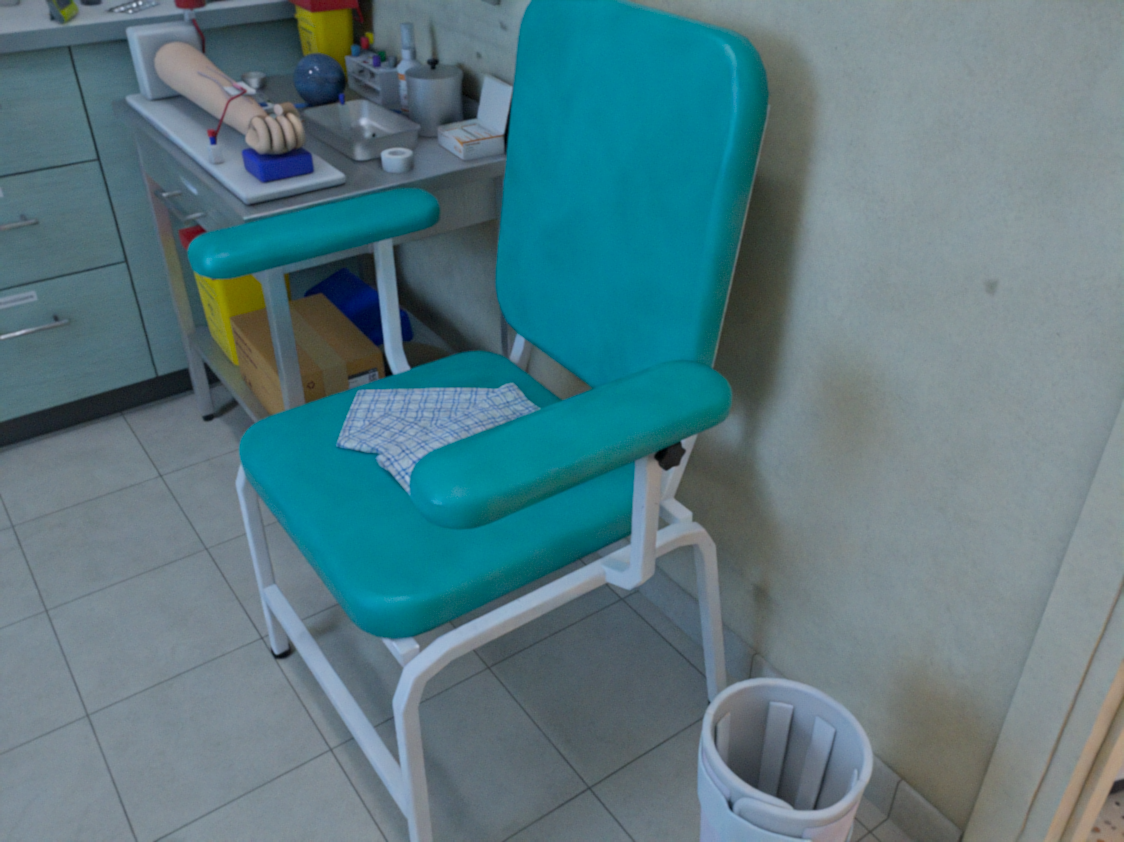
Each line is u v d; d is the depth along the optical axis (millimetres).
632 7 1279
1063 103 976
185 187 1847
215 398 2519
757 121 1168
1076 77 959
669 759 1624
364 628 1230
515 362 1713
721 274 1255
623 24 1280
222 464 2288
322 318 2047
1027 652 1227
